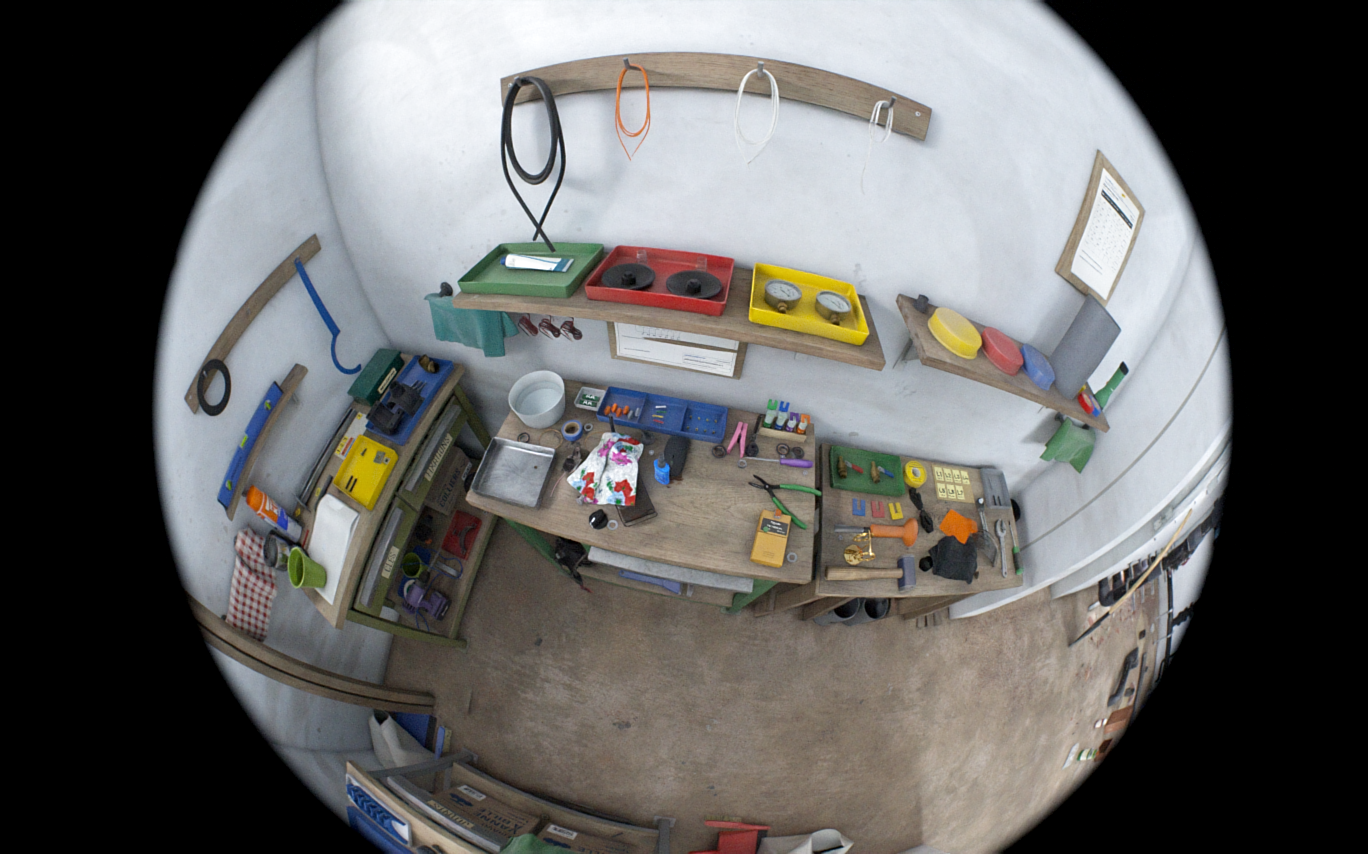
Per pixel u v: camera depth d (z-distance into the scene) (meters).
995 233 0.445
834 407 0.926
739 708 1.093
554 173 0.555
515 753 0.830
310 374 0.673
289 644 0.366
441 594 1.080
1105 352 0.359
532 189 0.585
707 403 0.945
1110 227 0.249
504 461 0.820
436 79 0.338
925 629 1.268
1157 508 0.274
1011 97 0.215
